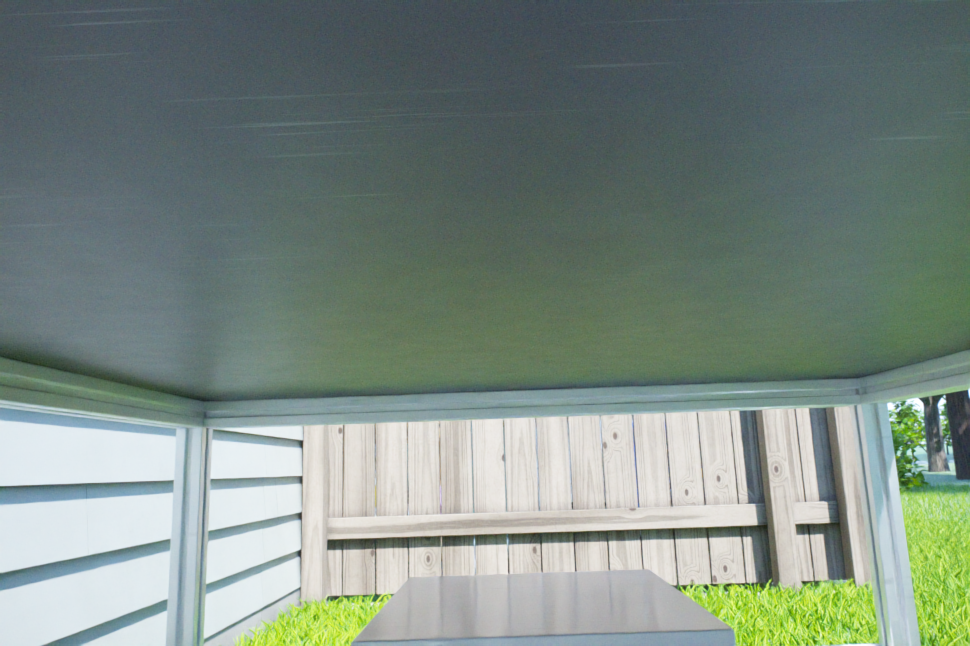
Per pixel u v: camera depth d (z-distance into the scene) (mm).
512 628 746
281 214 394
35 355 797
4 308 581
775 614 2521
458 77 262
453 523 3187
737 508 3162
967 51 257
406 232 430
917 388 1124
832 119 305
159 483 1929
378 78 261
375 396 1322
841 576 3130
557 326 734
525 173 350
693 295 618
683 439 3263
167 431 1981
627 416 3291
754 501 3202
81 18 222
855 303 673
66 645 1509
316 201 377
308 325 687
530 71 260
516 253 480
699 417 3280
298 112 284
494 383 1203
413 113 288
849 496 3071
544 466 3260
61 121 285
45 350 769
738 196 390
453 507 3238
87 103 272
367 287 554
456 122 296
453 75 261
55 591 1474
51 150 309
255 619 2557
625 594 918
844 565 3138
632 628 726
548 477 3250
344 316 653
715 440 3258
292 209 387
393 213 398
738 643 2003
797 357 1019
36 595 1416
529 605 867
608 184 367
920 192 393
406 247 459
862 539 3036
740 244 477
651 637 708
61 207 373
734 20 234
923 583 2992
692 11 229
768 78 270
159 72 253
